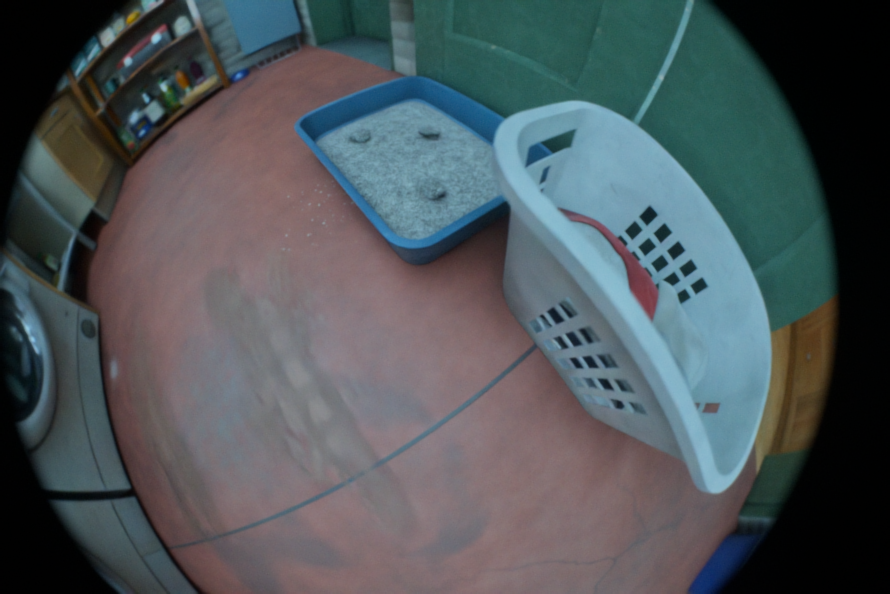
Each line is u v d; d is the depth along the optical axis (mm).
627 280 256
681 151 188
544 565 246
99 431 237
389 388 368
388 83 482
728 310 186
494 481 315
